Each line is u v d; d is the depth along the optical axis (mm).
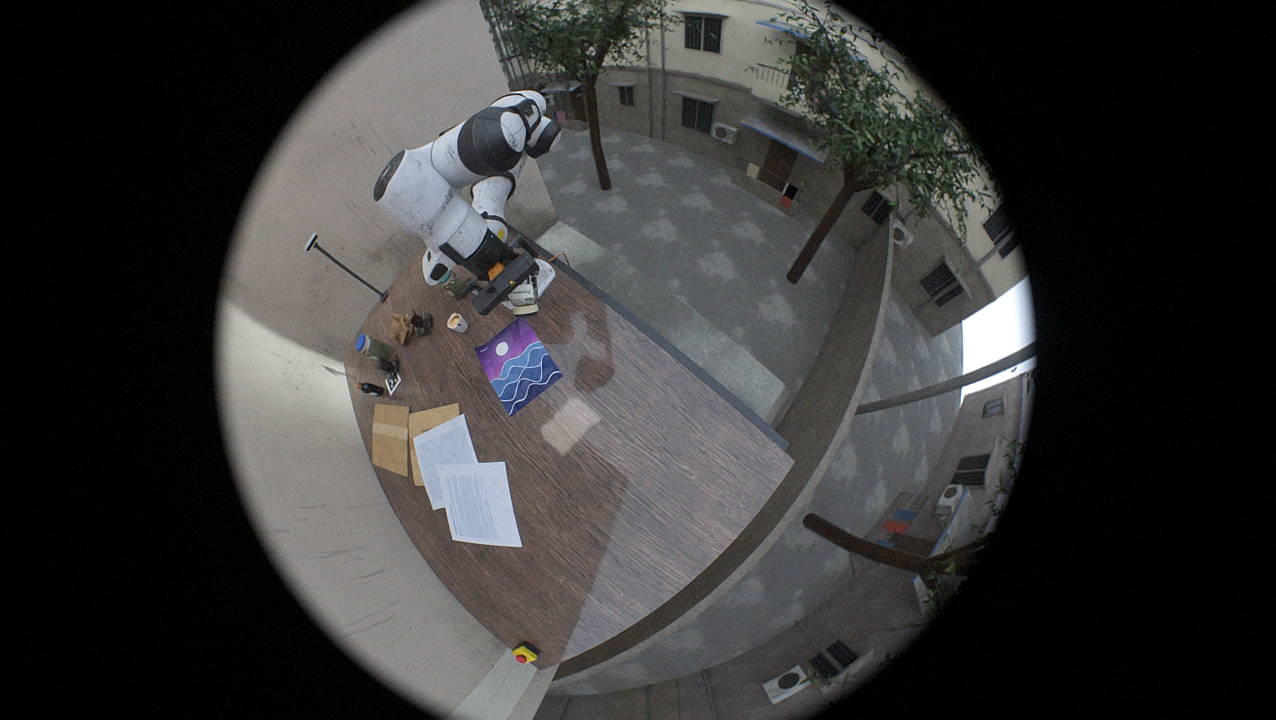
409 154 155
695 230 5691
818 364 4128
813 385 3783
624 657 1563
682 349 1542
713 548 543
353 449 651
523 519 607
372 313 940
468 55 467
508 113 199
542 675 374
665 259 5451
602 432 678
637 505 606
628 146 7381
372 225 811
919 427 3465
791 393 4283
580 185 6670
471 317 838
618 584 527
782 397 4169
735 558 2122
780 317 4797
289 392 403
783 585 2983
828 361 3749
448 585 514
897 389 3919
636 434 669
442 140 190
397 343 847
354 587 209
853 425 3882
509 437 690
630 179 6578
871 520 3054
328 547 231
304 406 470
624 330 767
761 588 3051
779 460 604
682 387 699
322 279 677
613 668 2534
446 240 261
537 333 790
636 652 1592
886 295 2767
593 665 1519
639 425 676
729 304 4979
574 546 575
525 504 623
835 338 3999
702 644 2674
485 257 335
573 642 444
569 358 753
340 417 677
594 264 1802
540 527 598
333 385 731
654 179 6506
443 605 444
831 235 5489
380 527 511
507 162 239
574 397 715
